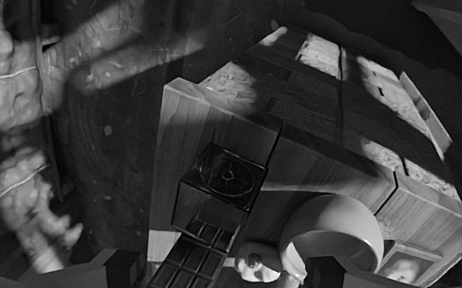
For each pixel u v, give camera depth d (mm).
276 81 438
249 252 365
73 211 2137
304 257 337
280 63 527
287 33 777
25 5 1123
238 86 387
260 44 597
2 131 1241
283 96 398
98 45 1321
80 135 1733
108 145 1664
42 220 1824
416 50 833
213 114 311
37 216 1834
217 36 1089
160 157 376
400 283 68
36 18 1173
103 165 1789
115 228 2162
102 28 1263
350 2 847
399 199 277
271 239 377
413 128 456
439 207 261
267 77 443
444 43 780
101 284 77
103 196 1985
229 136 318
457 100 849
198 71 1197
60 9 1296
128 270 80
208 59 1153
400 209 282
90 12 1242
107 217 2123
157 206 433
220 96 328
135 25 1192
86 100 1549
